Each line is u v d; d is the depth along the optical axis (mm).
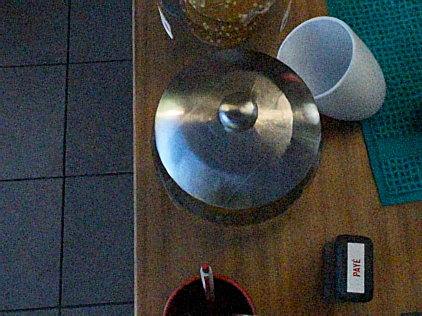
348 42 545
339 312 529
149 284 534
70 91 1557
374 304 532
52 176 1481
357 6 630
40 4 1641
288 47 534
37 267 1406
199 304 524
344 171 572
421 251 548
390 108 592
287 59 537
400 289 536
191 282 448
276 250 546
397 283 538
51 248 1421
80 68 1579
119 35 1614
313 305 530
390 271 542
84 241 1428
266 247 547
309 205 560
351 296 461
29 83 1562
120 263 1413
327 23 517
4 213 1447
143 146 577
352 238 476
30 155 1497
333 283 471
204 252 544
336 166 574
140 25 621
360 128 587
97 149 1505
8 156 1495
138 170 569
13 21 1622
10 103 1542
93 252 1420
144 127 583
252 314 448
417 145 580
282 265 542
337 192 565
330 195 564
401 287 537
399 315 529
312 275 539
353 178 570
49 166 1488
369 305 531
